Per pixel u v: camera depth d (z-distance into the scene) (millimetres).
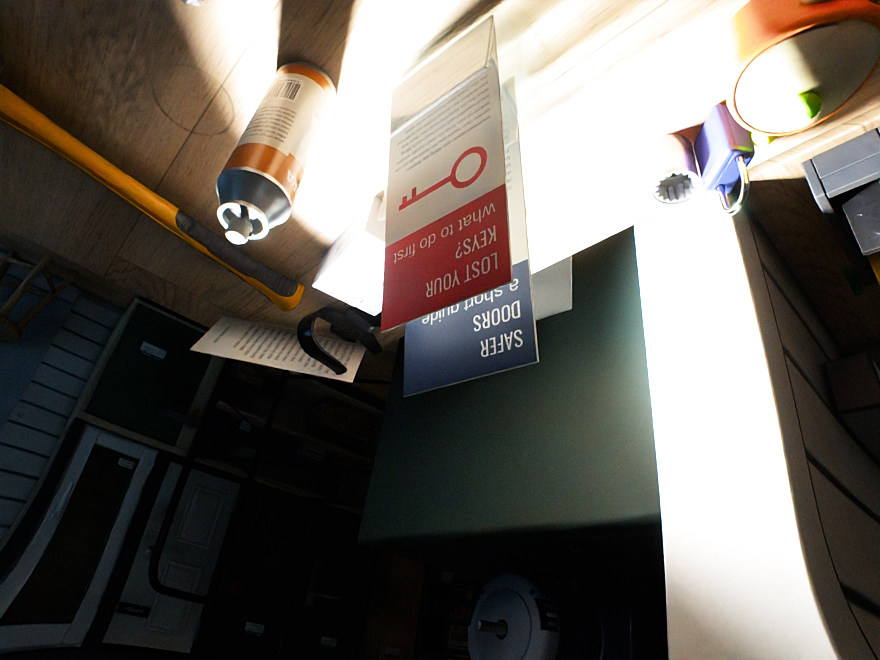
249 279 605
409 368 330
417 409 862
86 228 615
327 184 505
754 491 361
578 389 629
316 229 562
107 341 2567
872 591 388
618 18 340
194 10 371
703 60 354
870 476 568
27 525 1822
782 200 516
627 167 442
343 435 3017
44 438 2249
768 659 310
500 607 767
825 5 269
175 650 1999
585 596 791
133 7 374
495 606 775
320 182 504
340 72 403
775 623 314
